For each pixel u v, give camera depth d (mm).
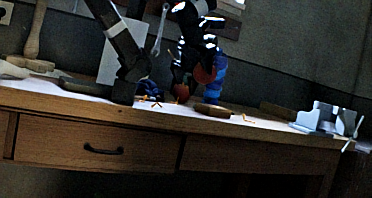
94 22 1519
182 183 1926
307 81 2282
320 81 2353
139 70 955
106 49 1164
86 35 1513
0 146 838
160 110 1035
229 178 2093
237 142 1234
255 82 2049
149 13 1624
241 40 1941
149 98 1175
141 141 1042
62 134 918
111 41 944
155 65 1710
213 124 1115
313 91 2333
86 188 1647
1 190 1438
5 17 1296
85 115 902
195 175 1960
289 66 2169
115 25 916
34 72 1143
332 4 2282
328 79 2395
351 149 1560
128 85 958
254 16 1955
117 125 996
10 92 794
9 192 1458
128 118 966
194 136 1137
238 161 1254
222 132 1140
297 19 2132
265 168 1334
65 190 1595
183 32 1031
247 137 1199
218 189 2067
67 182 1593
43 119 884
